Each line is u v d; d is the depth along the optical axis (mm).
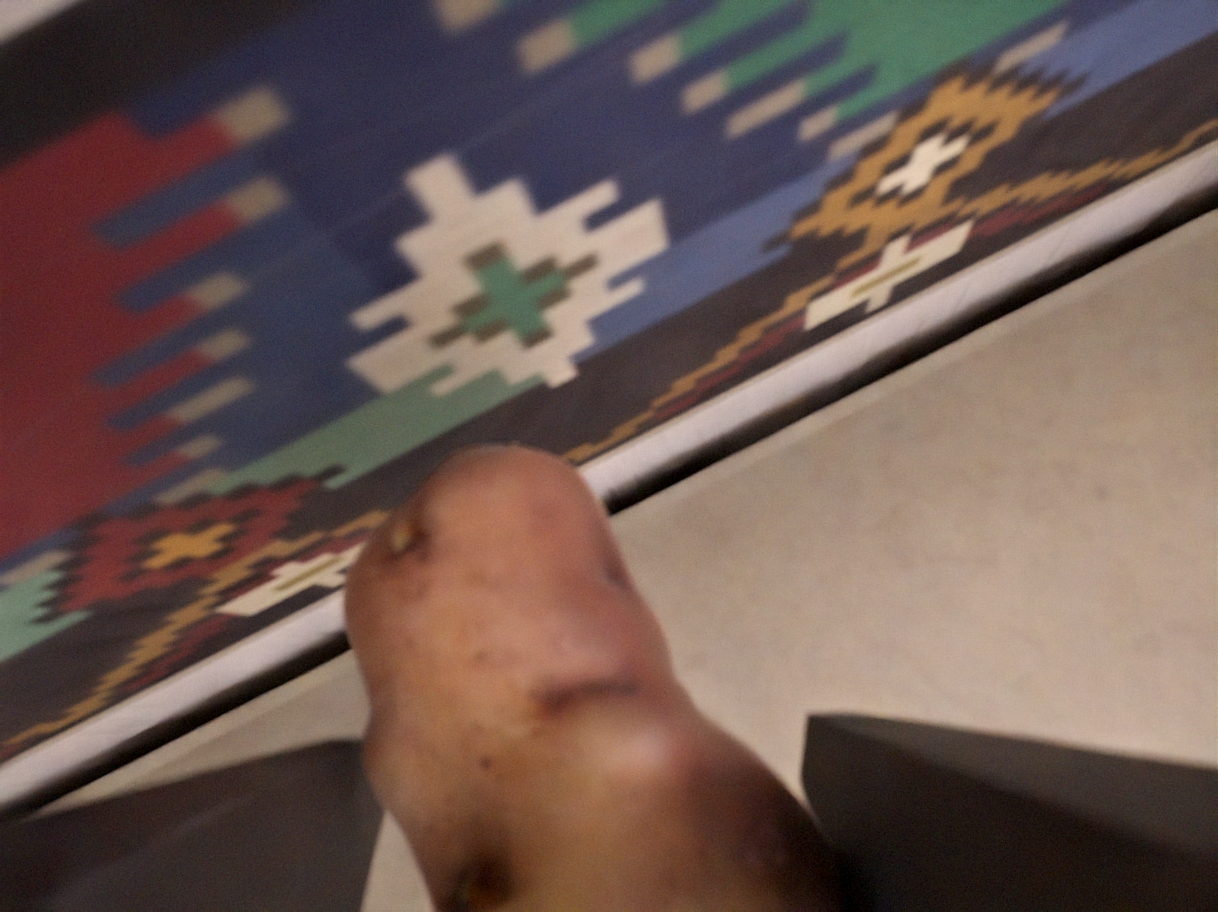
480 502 88
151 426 93
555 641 82
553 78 74
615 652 84
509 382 123
